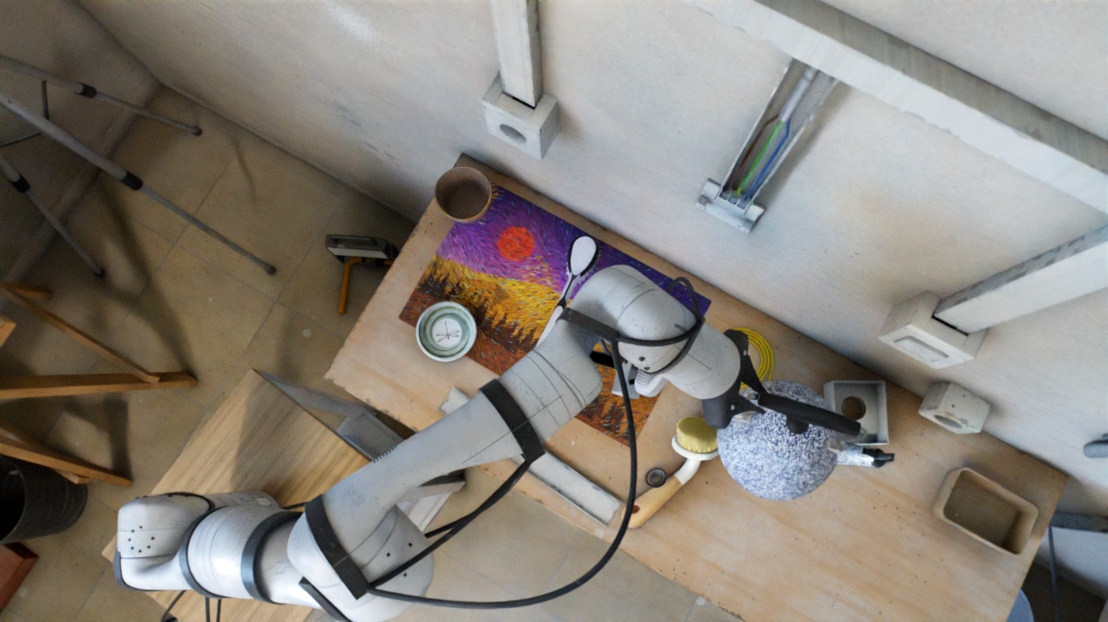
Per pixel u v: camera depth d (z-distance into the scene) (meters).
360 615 0.642
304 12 1.116
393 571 0.628
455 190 1.295
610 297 0.699
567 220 1.301
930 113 0.567
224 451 1.242
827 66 0.580
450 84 1.076
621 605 1.947
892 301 0.965
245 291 2.111
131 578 0.886
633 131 0.911
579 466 1.225
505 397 0.664
